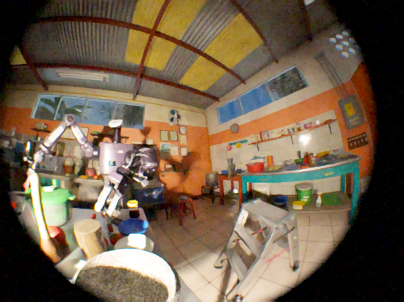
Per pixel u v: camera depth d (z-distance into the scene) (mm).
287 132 1508
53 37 489
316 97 990
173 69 1993
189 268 518
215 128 3274
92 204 1332
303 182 1076
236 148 2548
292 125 1425
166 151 2608
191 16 998
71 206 870
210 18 1029
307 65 1037
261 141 1772
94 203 1365
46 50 563
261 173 1315
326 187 670
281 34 1029
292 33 916
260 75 2015
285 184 1371
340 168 373
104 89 2092
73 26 578
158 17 849
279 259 316
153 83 2288
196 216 1693
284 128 1567
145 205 1486
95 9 549
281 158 1555
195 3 816
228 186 2573
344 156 406
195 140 3191
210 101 3327
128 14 807
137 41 1266
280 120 1647
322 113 909
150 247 219
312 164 732
